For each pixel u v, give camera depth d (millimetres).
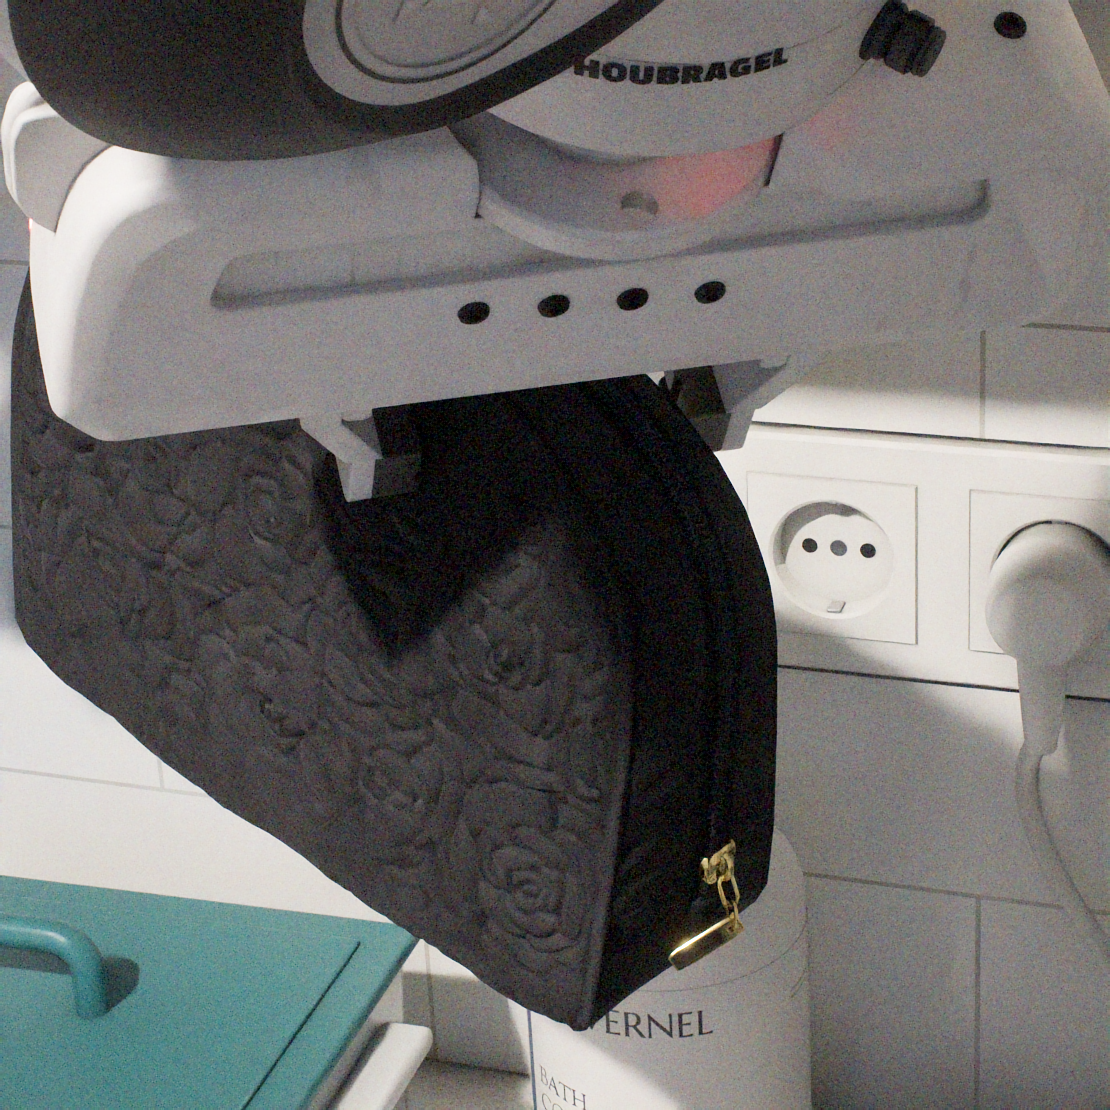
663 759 561
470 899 601
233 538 618
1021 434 839
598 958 582
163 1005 889
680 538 547
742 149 479
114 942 926
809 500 866
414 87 328
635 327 514
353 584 592
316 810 630
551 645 557
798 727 906
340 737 615
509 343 509
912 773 898
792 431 864
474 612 569
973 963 919
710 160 477
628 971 595
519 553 558
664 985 793
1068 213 507
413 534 575
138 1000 892
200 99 314
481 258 489
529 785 575
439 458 566
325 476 588
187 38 304
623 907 578
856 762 904
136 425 503
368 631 595
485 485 560
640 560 543
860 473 857
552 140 473
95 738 1008
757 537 877
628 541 542
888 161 471
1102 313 815
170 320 479
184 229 458
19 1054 867
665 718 556
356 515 584
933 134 474
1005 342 829
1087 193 499
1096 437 831
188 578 634
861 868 919
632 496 543
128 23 302
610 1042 805
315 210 462
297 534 601
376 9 312
